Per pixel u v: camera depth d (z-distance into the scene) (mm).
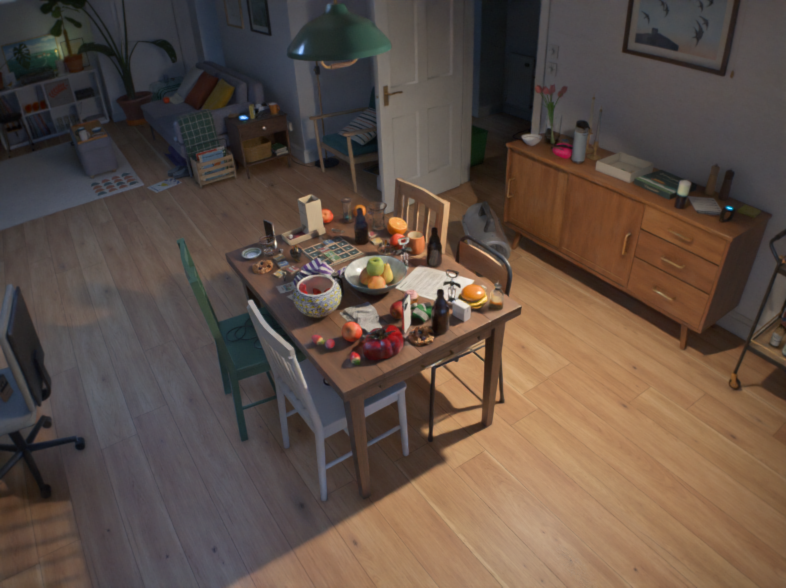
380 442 2677
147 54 7246
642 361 3057
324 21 1817
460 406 2848
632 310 3442
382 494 2433
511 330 3332
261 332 2088
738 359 3026
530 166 3618
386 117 4175
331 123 5613
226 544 2245
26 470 2561
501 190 4939
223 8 6120
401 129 4338
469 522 2300
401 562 2164
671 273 2961
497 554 2173
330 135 5143
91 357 3267
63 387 3053
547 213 3647
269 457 2621
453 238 4262
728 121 2796
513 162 3739
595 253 3391
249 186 5245
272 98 5822
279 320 2296
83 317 3612
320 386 2358
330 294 2202
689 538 2164
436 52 4202
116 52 7000
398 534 2268
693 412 2727
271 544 2244
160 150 6269
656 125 3178
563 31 3470
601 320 3374
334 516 2349
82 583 2086
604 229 3262
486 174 5242
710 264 2736
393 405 2873
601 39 3260
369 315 2274
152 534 2283
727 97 2749
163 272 4037
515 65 6251
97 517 2349
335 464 2577
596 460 2526
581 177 3264
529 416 2771
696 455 2508
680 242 2844
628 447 2576
